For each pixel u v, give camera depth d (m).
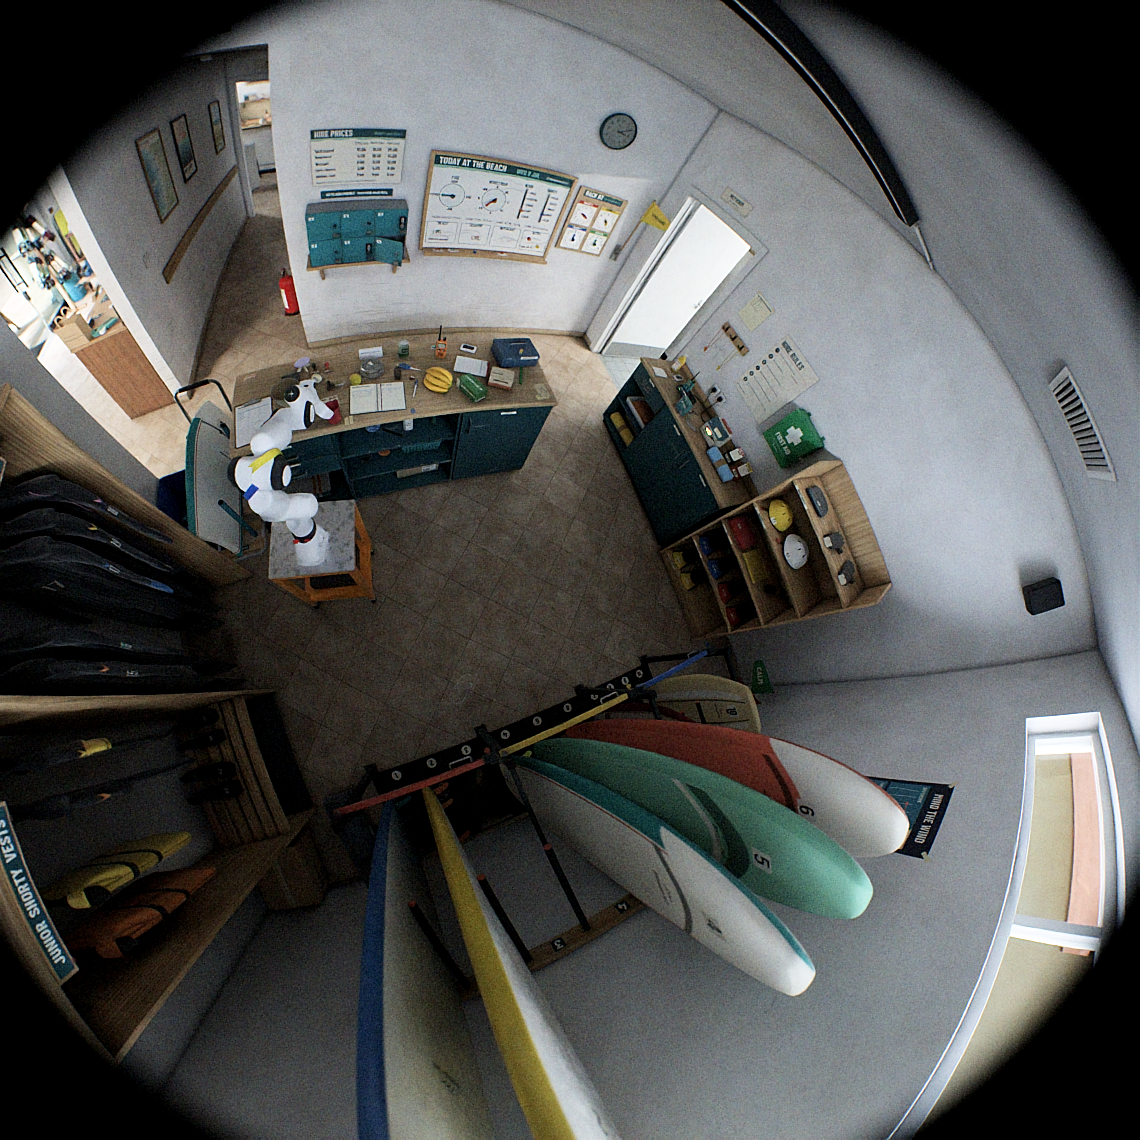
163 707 0.901
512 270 2.462
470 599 2.435
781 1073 0.246
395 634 2.192
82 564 0.541
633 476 3.105
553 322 3.285
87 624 0.788
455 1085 0.277
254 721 1.696
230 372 2.062
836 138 0.450
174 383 1.643
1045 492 0.720
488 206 1.750
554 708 2.445
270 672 1.820
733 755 1.098
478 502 2.636
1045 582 0.757
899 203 0.475
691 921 0.670
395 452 2.122
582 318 3.333
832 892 0.496
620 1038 0.488
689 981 0.619
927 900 0.450
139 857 0.449
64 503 0.482
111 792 0.423
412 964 0.542
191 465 1.282
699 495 2.491
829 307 1.413
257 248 2.365
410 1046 0.291
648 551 3.105
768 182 1.219
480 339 3.082
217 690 1.526
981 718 0.895
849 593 1.733
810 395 1.794
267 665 1.822
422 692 2.164
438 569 2.403
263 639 1.848
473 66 0.676
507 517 2.692
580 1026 0.556
